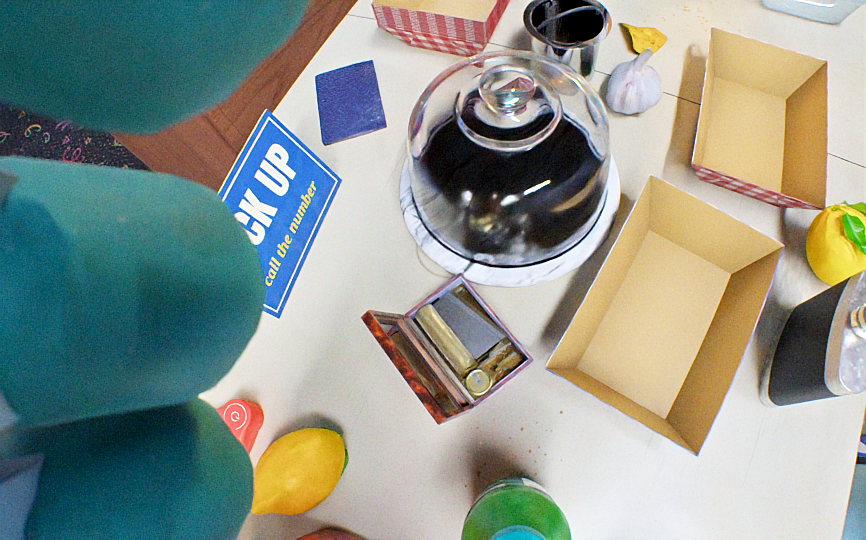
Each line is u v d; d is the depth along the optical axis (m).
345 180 0.467
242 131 0.657
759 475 0.313
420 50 0.519
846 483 0.297
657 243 0.395
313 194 0.438
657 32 0.475
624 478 0.332
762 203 0.393
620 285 0.387
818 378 0.257
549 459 0.346
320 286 0.429
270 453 0.322
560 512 0.235
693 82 0.452
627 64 0.417
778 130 0.417
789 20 0.468
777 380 0.310
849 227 0.305
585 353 0.371
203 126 0.636
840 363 0.239
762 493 0.307
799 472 0.307
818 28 0.458
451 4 0.502
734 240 0.355
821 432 0.314
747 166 0.408
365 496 0.356
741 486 0.312
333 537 0.315
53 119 2.152
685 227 0.377
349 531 0.347
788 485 0.305
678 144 0.428
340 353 0.403
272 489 0.307
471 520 0.237
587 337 0.367
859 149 0.396
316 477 0.317
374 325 0.330
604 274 0.354
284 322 0.421
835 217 0.314
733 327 0.333
